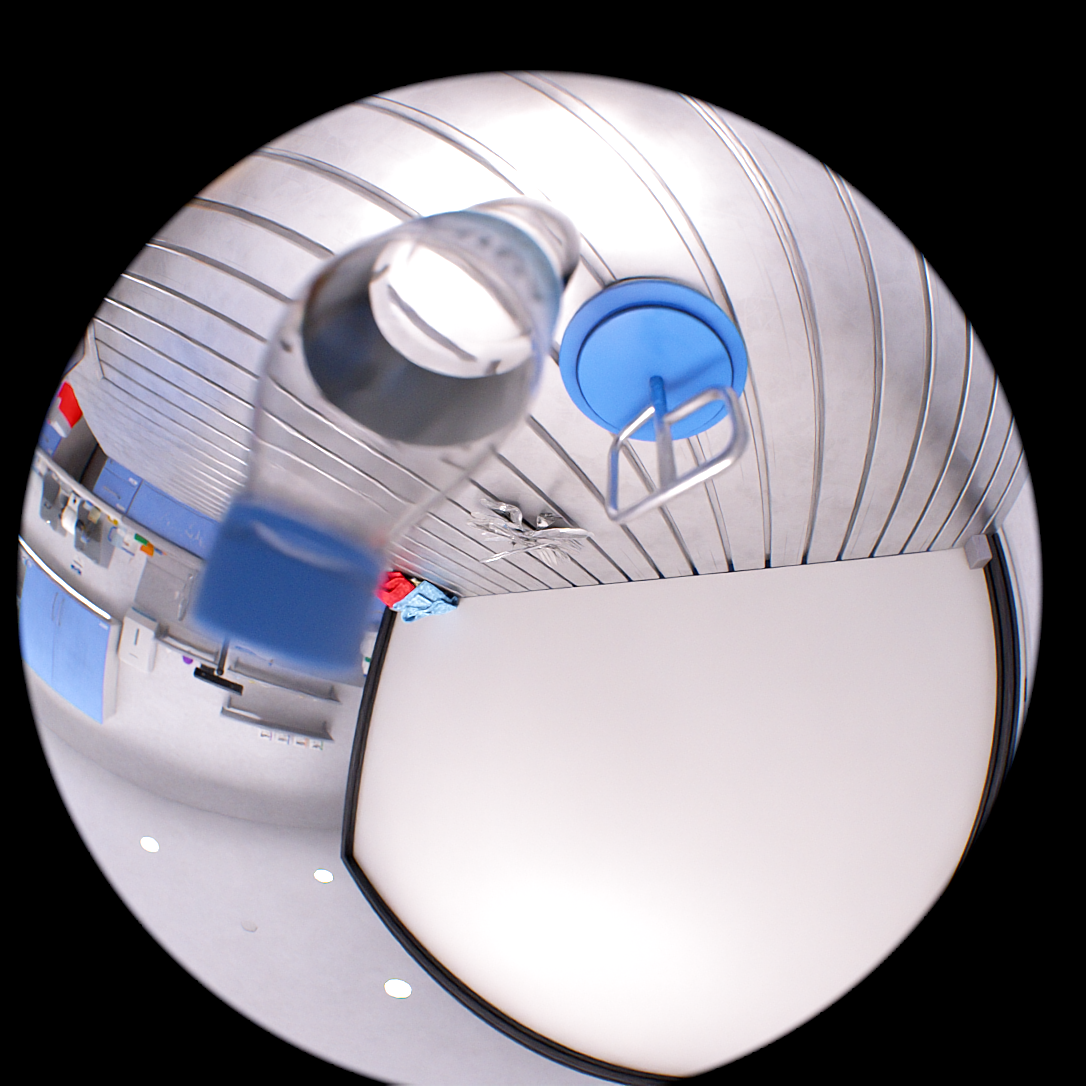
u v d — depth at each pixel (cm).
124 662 69.2
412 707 77.6
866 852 10.3
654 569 44.4
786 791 22.9
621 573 48.0
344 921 77.2
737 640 35.0
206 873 45.0
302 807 156.2
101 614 49.8
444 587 74.8
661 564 41.8
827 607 27.5
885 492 15.1
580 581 54.1
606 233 8.2
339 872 119.7
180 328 7.9
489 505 33.5
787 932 10.8
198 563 93.2
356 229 7.4
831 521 22.4
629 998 15.2
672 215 6.4
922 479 10.7
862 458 14.1
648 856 29.8
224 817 101.4
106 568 55.3
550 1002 19.7
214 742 117.4
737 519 28.0
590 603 53.5
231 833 92.0
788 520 25.2
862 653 22.2
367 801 77.3
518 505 35.3
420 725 72.4
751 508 25.7
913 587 18.0
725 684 34.0
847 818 15.2
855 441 13.3
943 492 9.4
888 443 11.1
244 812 117.9
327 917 73.9
